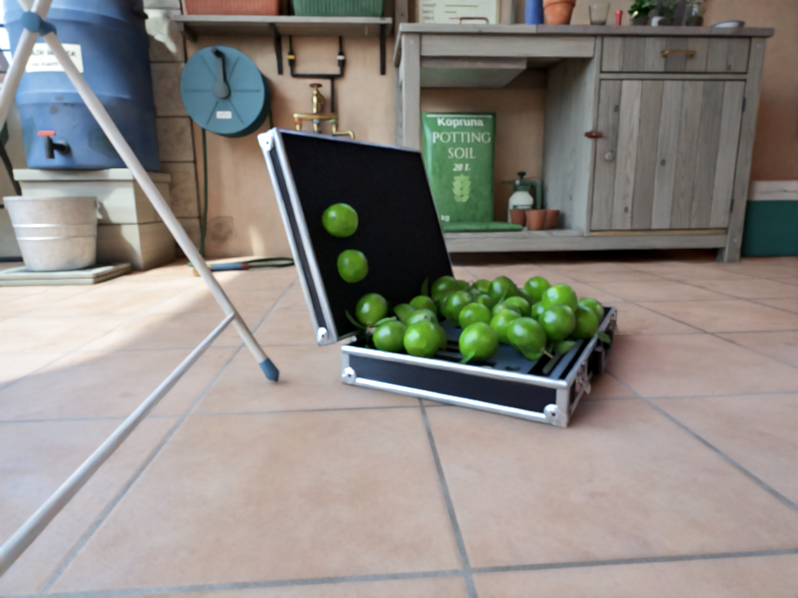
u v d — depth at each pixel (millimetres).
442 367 706
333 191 866
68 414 693
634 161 2010
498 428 639
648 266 2046
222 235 2517
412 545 427
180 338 1064
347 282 847
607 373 831
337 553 418
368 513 470
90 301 1459
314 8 2182
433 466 551
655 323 1148
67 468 554
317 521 460
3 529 452
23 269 1844
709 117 1996
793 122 2603
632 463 553
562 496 494
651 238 2087
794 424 641
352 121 2452
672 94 1969
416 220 1104
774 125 2599
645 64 1939
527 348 738
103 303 1429
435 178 2305
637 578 387
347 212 812
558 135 2305
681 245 2102
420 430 636
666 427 637
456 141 2279
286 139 789
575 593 373
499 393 672
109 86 1908
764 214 2294
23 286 1724
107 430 644
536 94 2487
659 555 412
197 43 2337
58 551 423
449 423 655
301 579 390
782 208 2294
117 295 1545
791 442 595
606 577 389
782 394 737
